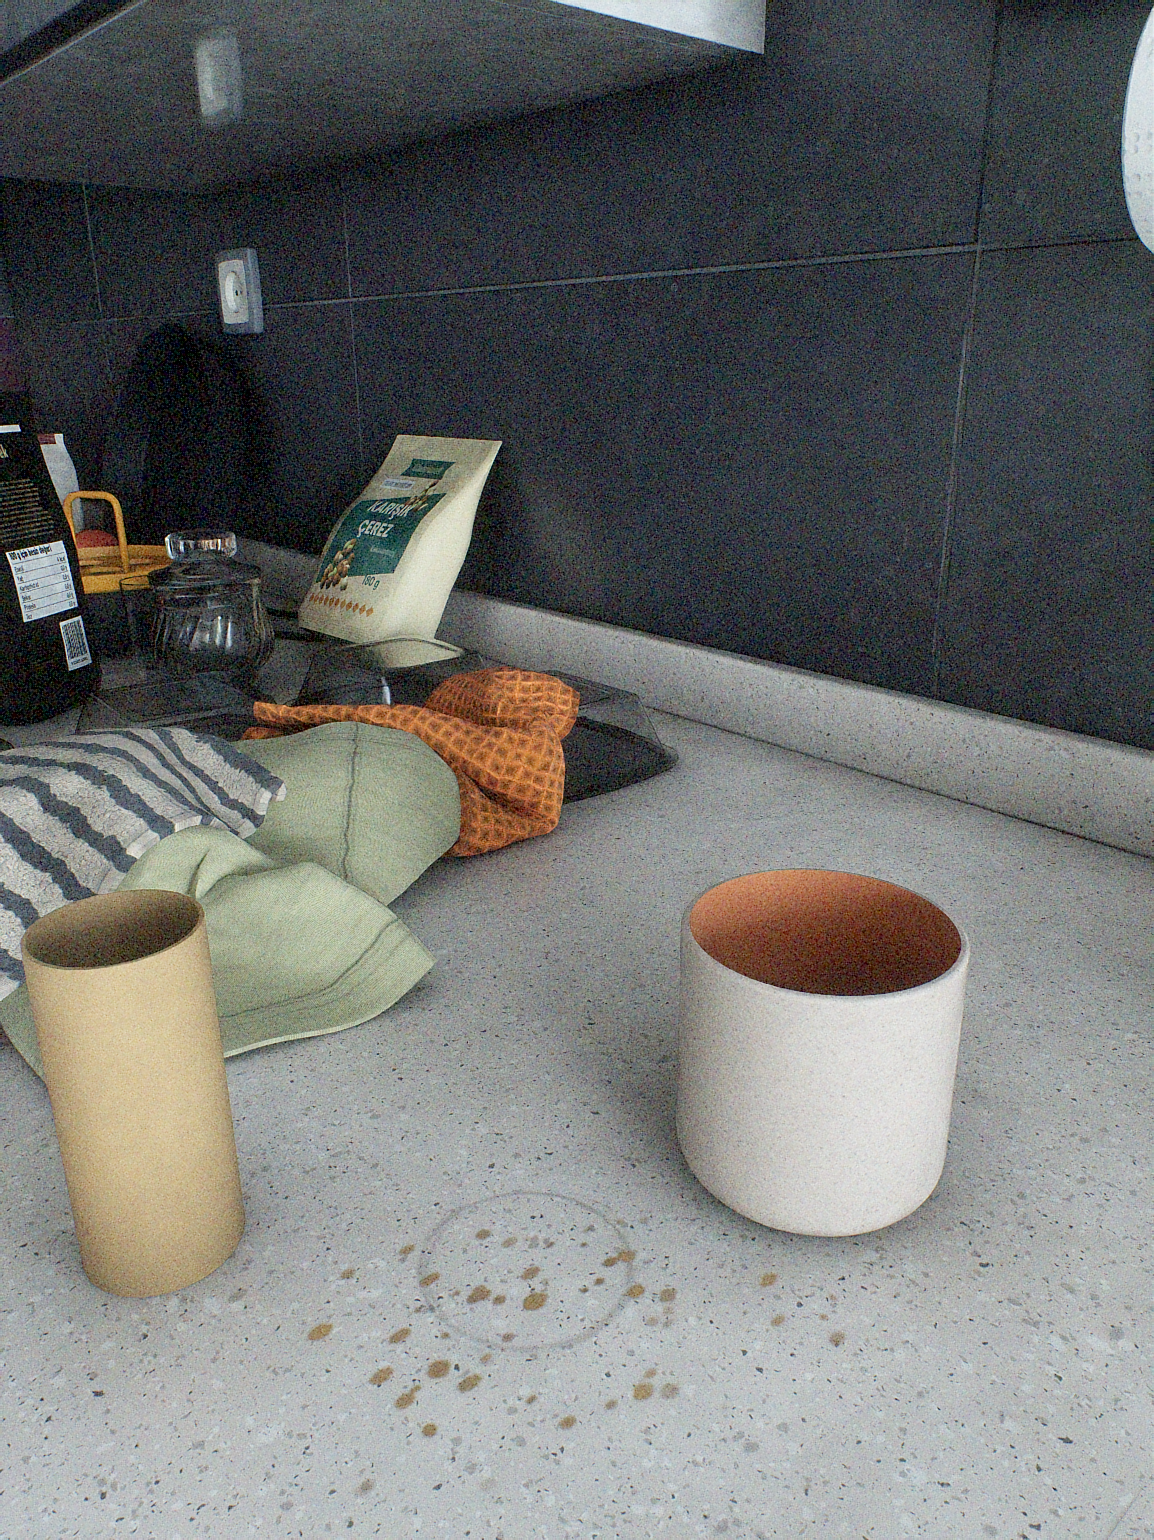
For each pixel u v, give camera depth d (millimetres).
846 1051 288
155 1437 259
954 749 623
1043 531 577
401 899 518
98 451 1545
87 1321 291
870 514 651
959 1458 253
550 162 779
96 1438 259
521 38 601
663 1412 265
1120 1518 240
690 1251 312
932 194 581
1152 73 399
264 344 1134
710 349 712
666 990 442
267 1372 276
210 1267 305
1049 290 548
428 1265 308
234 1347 283
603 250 761
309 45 612
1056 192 535
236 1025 413
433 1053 403
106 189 1332
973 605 616
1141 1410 264
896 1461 253
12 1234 320
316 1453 255
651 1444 257
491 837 558
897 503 637
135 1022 273
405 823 519
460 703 665
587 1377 274
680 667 768
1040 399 563
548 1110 372
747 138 656
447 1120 367
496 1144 356
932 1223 322
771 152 646
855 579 669
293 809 509
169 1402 268
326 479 1103
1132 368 528
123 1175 285
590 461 817
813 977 369
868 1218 307
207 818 465
